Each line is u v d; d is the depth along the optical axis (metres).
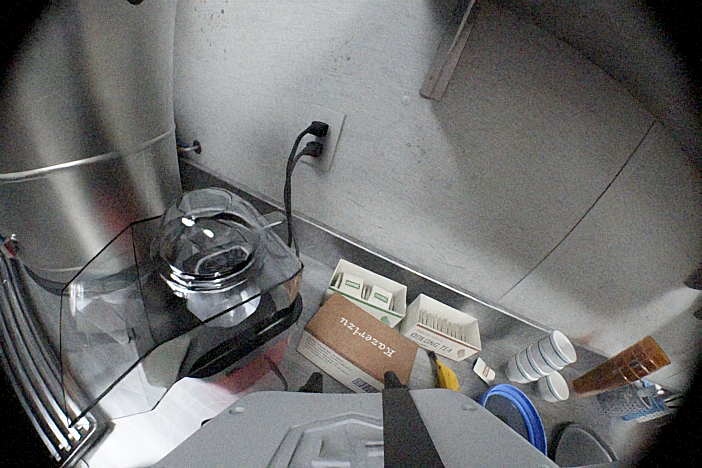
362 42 0.250
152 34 0.101
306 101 0.325
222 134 0.417
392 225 0.398
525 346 0.401
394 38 0.234
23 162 0.058
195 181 0.484
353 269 0.402
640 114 0.144
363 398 0.065
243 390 0.221
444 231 0.366
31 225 0.077
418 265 0.425
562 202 0.259
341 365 0.235
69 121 0.074
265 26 0.268
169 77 0.151
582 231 0.261
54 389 0.102
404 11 0.209
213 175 0.449
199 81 0.361
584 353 0.347
